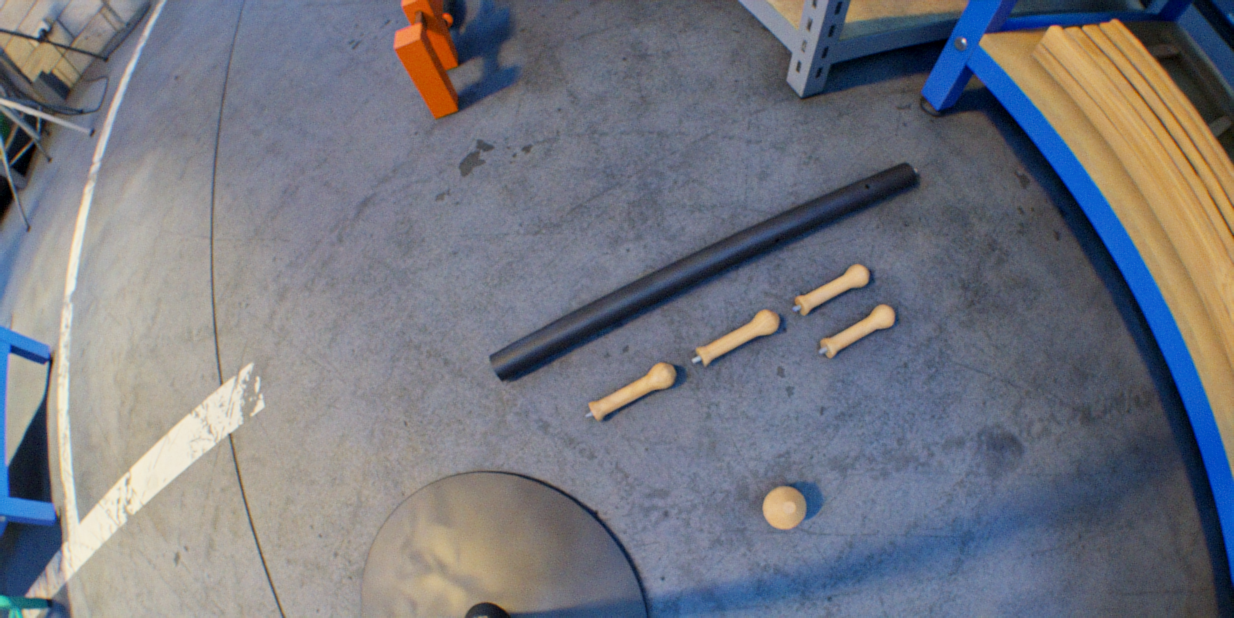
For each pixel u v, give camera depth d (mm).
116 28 955
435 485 503
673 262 537
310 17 728
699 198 584
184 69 746
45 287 613
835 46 533
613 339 545
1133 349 538
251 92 679
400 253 574
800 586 484
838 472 510
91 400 535
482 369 539
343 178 607
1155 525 480
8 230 731
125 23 914
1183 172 345
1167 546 471
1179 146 363
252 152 636
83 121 796
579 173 594
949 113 623
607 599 476
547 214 581
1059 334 543
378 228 584
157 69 776
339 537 495
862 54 572
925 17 550
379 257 574
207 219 607
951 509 498
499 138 611
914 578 482
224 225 601
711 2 675
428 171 603
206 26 795
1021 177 599
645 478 511
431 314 554
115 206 645
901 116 618
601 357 540
